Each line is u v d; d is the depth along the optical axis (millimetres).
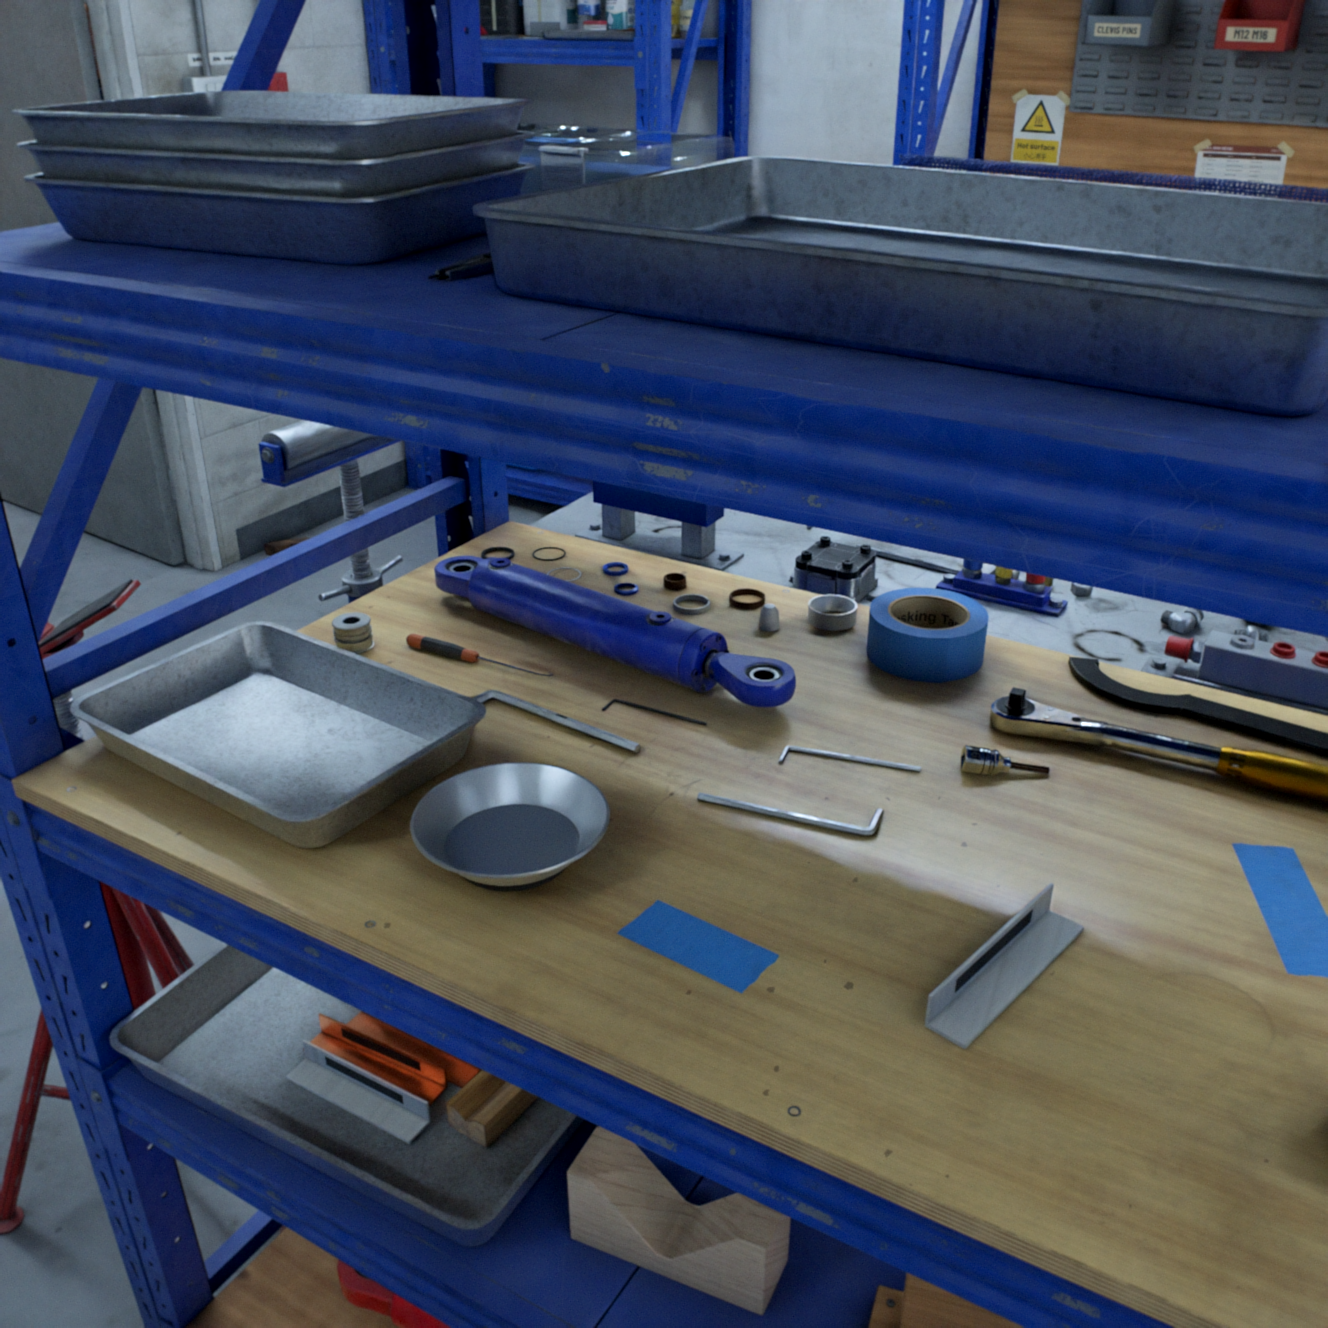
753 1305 1028
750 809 1040
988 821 1032
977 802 1057
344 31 3674
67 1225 1743
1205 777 1091
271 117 1020
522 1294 1046
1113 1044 811
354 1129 1199
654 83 3334
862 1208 750
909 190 895
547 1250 1084
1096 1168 724
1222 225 791
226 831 1015
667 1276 1060
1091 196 829
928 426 531
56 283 789
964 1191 710
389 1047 1258
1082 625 1447
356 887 953
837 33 3558
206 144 816
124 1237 1407
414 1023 918
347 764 1103
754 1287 1017
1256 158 3079
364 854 989
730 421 582
